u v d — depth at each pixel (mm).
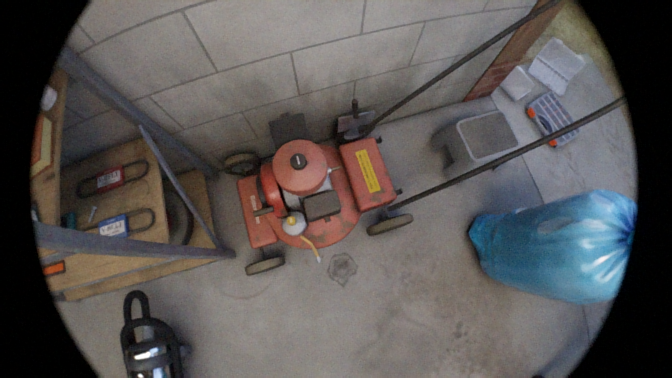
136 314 1178
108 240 505
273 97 952
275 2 604
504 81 1483
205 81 770
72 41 474
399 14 756
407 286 1227
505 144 1189
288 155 859
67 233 402
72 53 490
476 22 877
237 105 928
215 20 595
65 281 746
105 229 783
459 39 947
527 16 754
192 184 1236
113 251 513
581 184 1367
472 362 1129
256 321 1183
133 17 506
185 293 1212
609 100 1537
